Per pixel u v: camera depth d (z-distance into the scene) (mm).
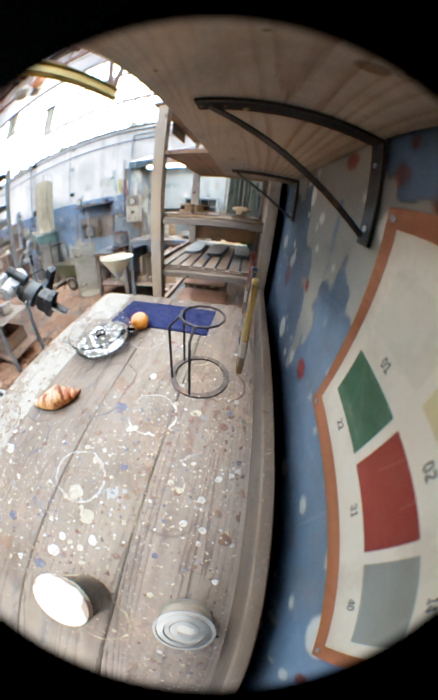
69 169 1991
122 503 277
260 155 282
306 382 331
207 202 2302
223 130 180
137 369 535
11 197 2189
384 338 138
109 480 306
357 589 56
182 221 741
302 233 433
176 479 329
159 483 318
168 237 2404
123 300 846
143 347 608
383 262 138
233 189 1759
